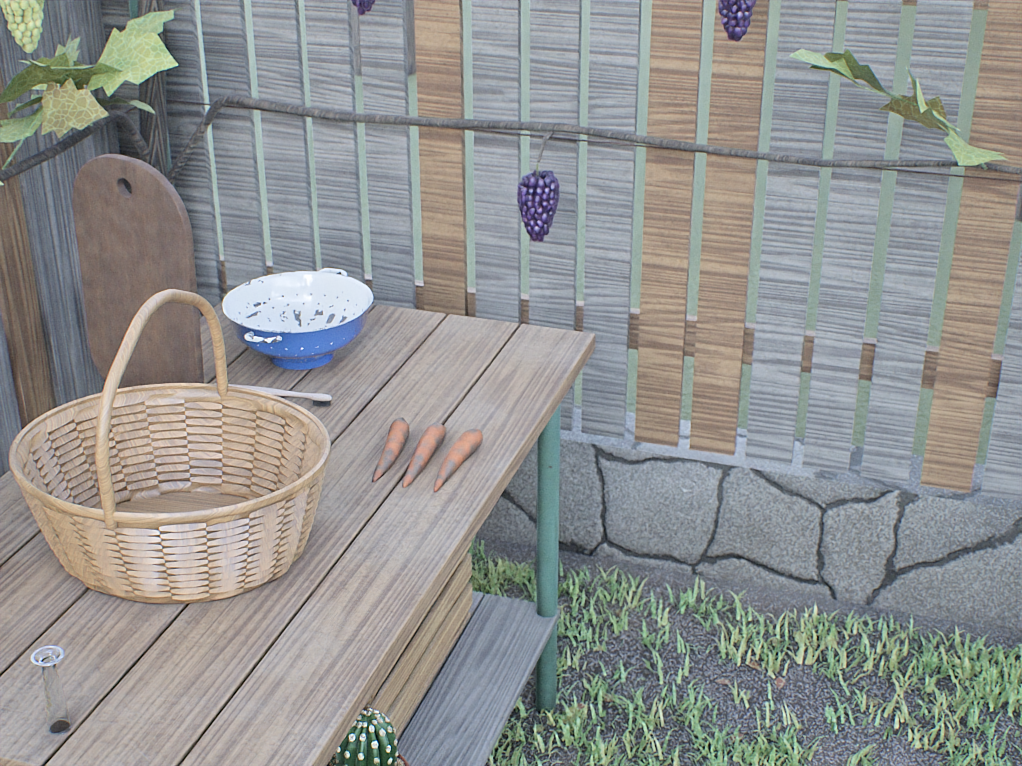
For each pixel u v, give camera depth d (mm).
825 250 2743
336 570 1831
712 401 2953
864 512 2951
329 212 3045
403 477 2035
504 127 2740
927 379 2811
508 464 2066
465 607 2582
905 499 2910
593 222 2867
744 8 2402
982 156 2400
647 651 2905
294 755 1528
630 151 2780
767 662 2867
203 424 1963
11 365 2886
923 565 2960
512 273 2971
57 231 2943
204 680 1638
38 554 1866
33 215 2861
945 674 2823
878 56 2562
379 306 2557
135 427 1955
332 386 2283
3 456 2876
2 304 2826
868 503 2939
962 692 2775
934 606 2993
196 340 2086
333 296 2439
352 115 2836
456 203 2943
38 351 2938
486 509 1988
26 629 1724
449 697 2437
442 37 2801
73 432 1911
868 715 2730
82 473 1927
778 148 2688
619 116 2757
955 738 2666
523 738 2661
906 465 2880
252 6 2898
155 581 1733
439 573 1831
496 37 2767
